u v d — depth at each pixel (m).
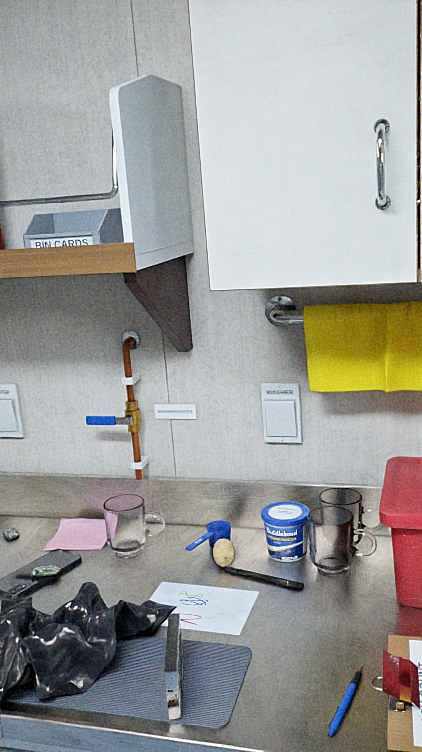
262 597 1.211
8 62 1.378
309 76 0.960
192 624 1.150
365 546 1.355
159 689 1.002
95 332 1.473
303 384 1.381
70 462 1.568
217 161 1.020
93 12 1.312
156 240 1.175
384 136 0.920
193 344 1.421
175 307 1.322
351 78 0.946
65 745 0.946
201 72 0.996
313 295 1.332
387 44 0.925
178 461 1.496
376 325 1.231
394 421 1.351
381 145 0.917
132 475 1.534
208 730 0.922
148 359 1.456
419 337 1.222
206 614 1.174
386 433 1.361
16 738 0.967
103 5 1.304
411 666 0.994
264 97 0.982
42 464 1.589
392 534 1.132
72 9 1.321
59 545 1.443
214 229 1.046
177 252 1.276
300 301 1.342
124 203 1.067
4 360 1.548
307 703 0.956
